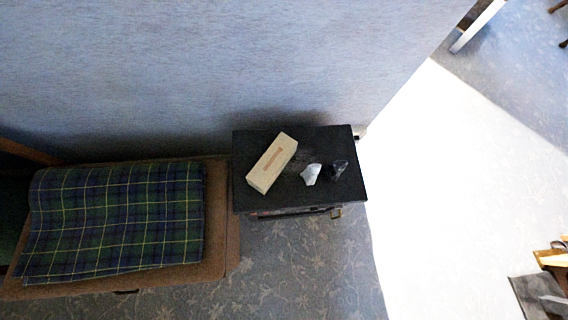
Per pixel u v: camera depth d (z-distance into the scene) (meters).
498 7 1.357
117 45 0.447
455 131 1.417
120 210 0.651
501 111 1.509
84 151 0.866
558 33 1.893
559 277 1.115
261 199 0.613
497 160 1.356
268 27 0.444
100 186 0.648
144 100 0.616
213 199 0.717
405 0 0.421
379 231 1.138
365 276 1.052
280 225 1.114
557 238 1.193
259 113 0.740
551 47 1.813
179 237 0.638
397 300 1.023
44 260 0.591
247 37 0.461
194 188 0.672
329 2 0.409
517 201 1.260
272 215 0.945
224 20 0.421
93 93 0.569
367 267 1.068
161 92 0.592
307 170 0.607
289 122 0.820
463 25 1.585
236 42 0.469
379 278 1.053
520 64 1.706
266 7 0.406
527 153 1.392
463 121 1.452
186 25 0.422
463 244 1.144
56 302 0.927
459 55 1.695
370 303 1.010
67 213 0.632
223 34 0.448
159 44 0.455
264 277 1.019
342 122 0.864
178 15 0.402
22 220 0.753
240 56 0.506
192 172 0.689
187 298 0.966
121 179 0.663
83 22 0.396
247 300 0.980
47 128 0.693
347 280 1.040
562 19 1.976
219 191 0.730
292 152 0.625
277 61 0.532
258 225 1.106
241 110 0.712
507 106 1.531
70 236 0.622
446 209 1.210
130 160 0.994
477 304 1.041
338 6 0.418
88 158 0.929
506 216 1.220
